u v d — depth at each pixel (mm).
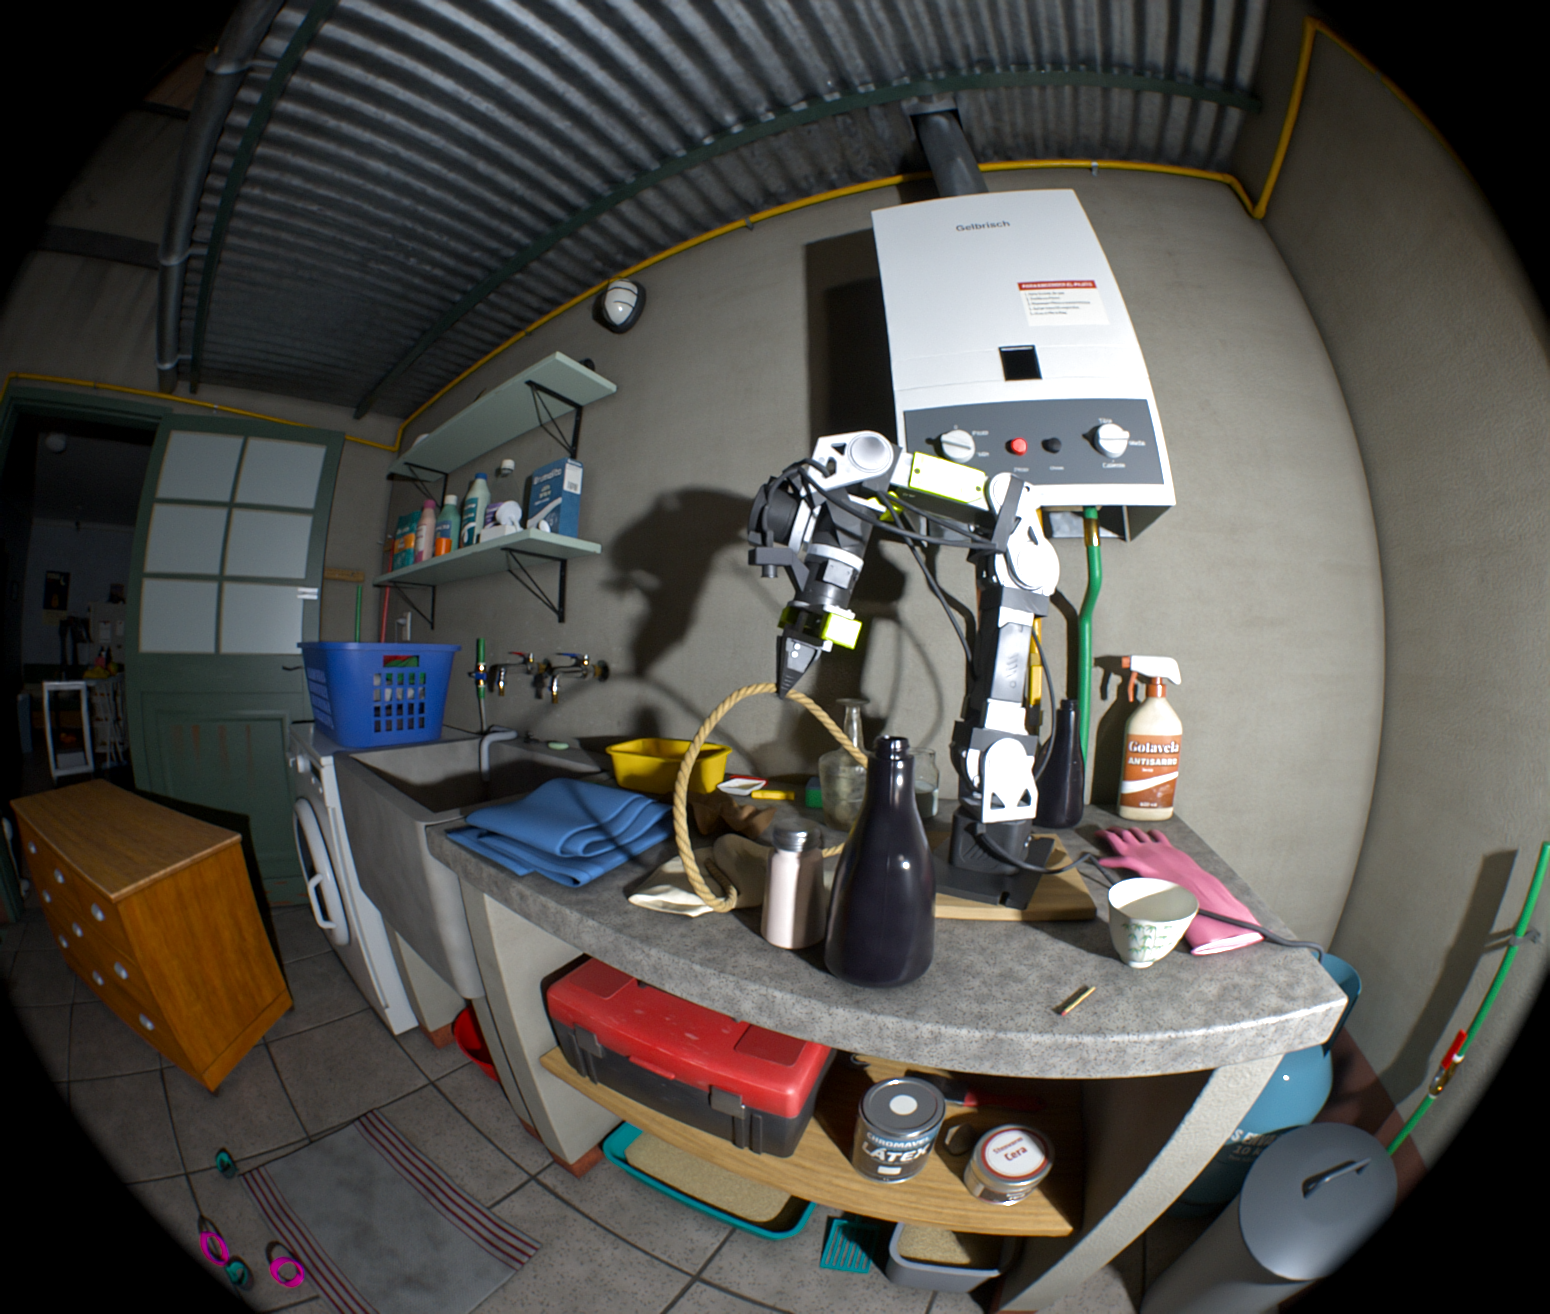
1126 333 442
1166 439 598
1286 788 483
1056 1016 225
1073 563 684
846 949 290
